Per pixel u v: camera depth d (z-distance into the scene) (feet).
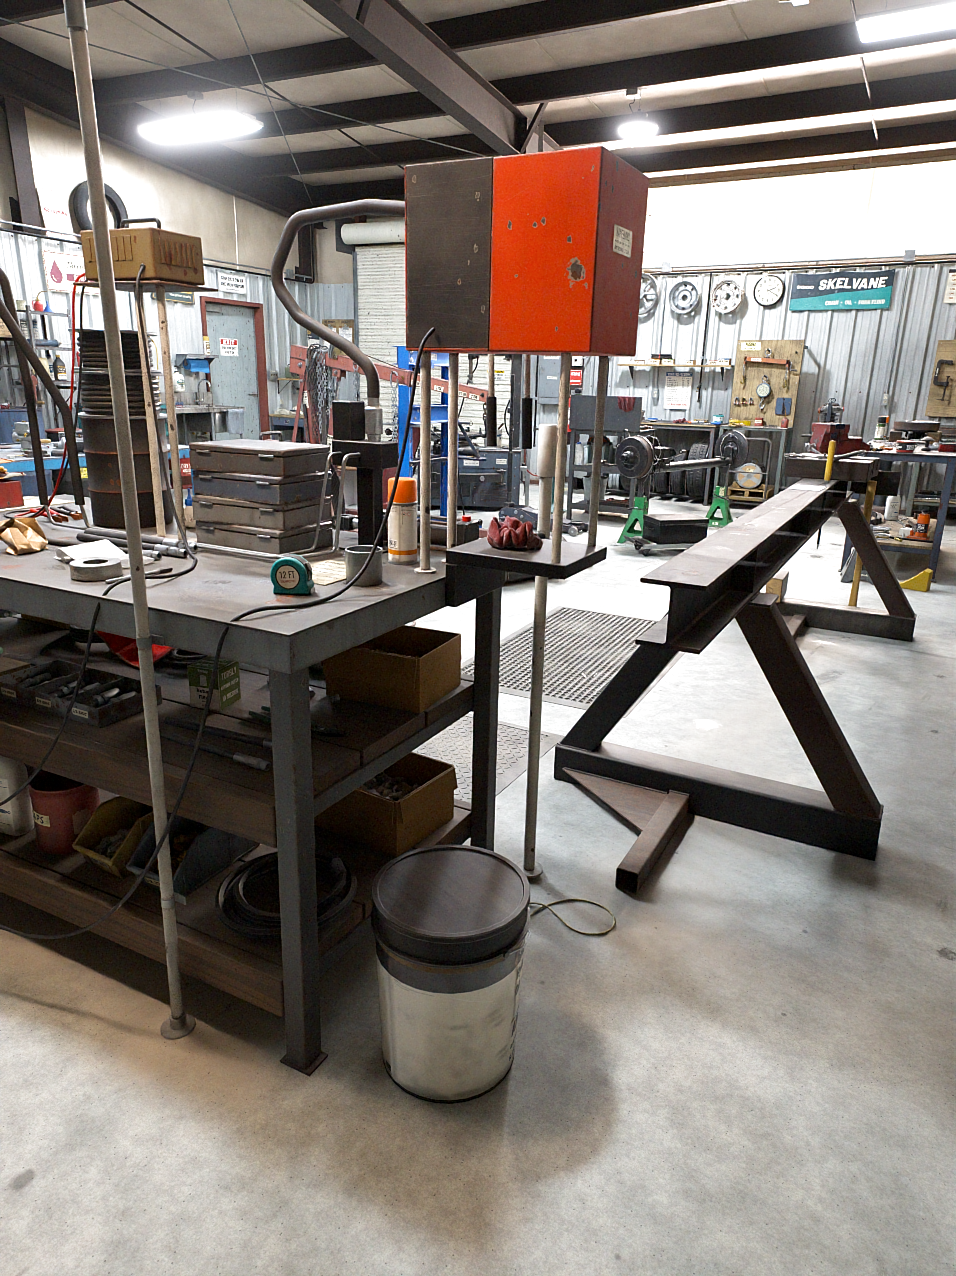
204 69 25.678
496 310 5.272
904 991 6.362
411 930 4.912
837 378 29.344
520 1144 5.015
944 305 27.452
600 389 5.821
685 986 6.327
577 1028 5.894
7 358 26.157
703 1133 5.125
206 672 6.353
